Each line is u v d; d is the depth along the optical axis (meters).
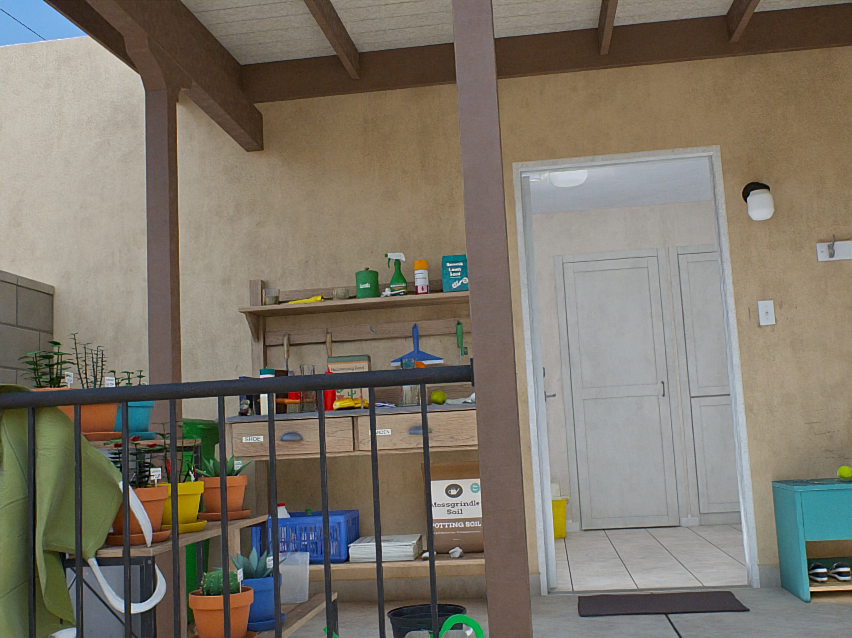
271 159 4.644
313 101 4.651
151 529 2.192
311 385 2.070
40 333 4.562
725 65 4.406
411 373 2.044
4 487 2.133
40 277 4.731
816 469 4.143
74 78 4.837
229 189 4.654
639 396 6.926
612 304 7.030
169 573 3.227
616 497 6.863
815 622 3.348
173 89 3.501
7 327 4.278
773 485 4.093
